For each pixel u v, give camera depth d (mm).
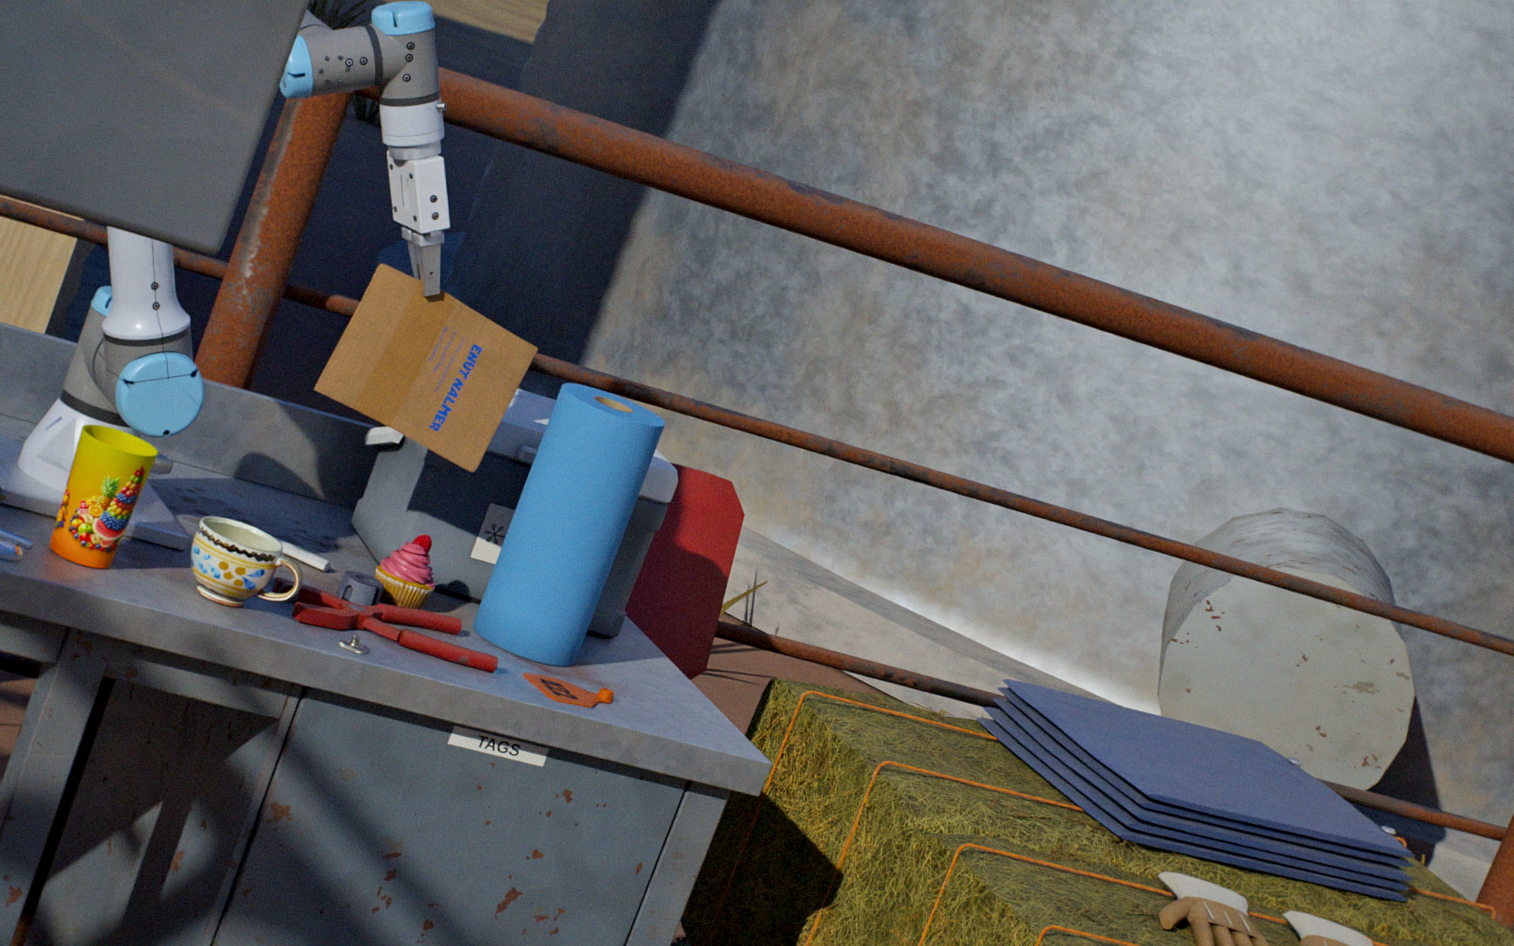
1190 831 4639
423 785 4114
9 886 3978
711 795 4244
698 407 4891
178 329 4023
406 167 4068
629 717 4193
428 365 4148
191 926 4116
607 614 4462
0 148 785
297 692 4034
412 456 4398
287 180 4525
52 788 3962
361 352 4110
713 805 4249
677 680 4422
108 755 4478
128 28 787
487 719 4089
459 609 4365
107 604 3896
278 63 801
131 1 785
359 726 4066
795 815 4681
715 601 4960
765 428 4933
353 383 4115
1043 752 4778
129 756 4415
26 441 4178
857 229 4818
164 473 4229
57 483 4137
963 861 4310
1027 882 4285
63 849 4538
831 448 4976
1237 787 4770
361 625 4123
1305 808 4798
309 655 3993
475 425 4195
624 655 4442
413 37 4017
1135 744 4794
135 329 4007
